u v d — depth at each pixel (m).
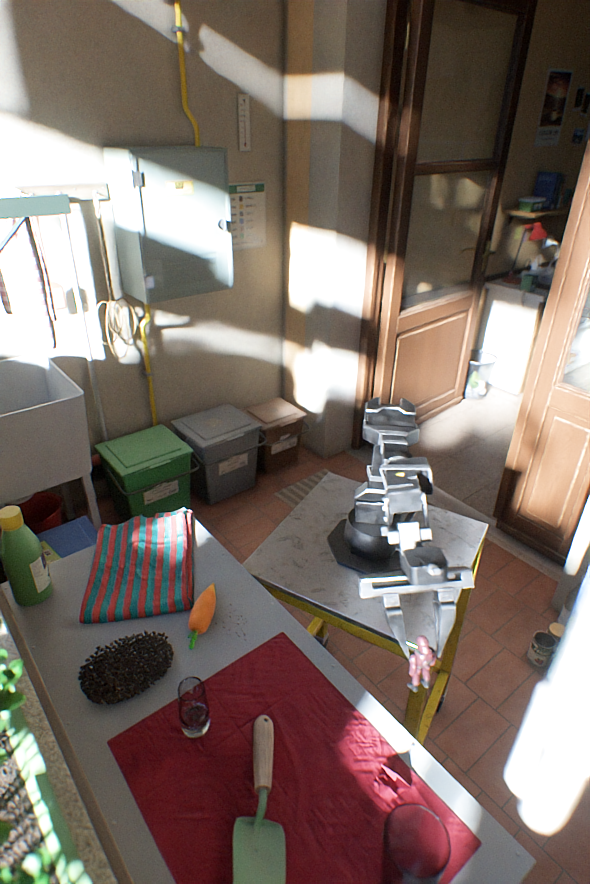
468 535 1.391
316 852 0.724
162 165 2.054
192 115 2.210
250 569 1.272
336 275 2.628
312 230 2.633
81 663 0.969
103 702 0.894
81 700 0.907
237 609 1.081
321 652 0.998
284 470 3.036
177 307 2.608
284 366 3.173
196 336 2.740
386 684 1.896
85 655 0.983
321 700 0.914
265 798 0.753
